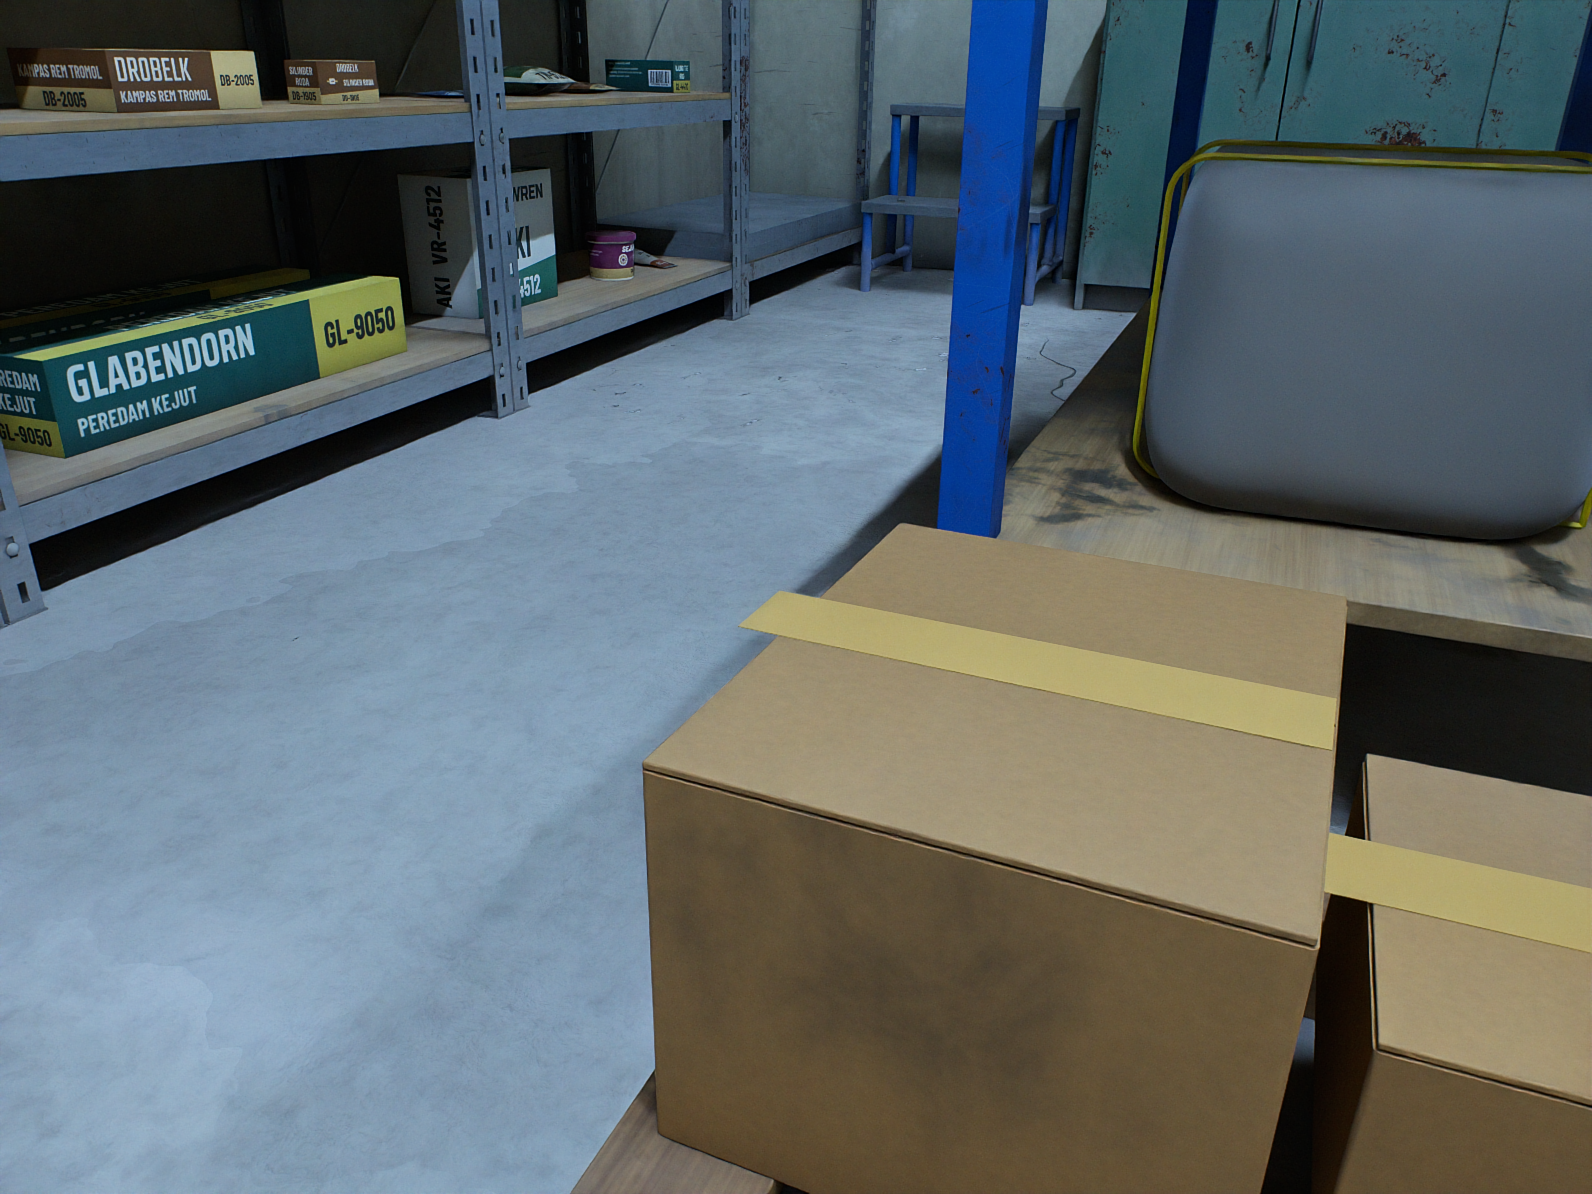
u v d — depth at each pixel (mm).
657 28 3004
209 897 853
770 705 518
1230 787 465
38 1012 749
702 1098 535
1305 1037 748
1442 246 828
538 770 1012
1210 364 915
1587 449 863
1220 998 408
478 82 1790
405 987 775
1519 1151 436
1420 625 806
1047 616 606
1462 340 844
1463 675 1198
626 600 1330
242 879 872
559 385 2187
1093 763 480
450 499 1620
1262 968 398
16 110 1379
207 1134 667
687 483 1697
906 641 576
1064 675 547
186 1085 699
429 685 1144
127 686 1133
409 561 1421
